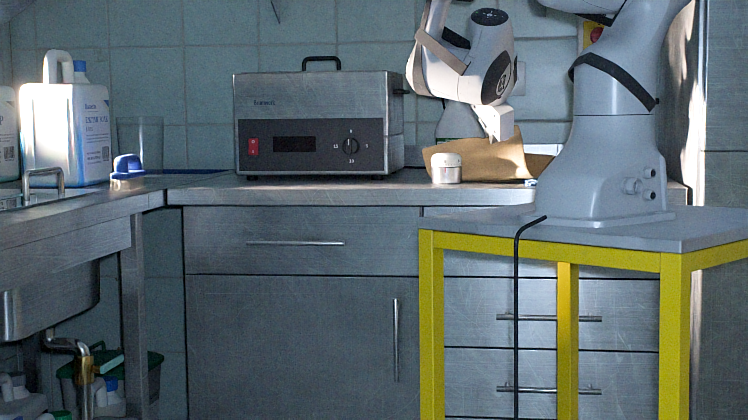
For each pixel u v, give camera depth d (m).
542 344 2.052
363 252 2.091
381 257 2.086
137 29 2.723
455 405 2.093
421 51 1.897
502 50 1.902
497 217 1.453
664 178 1.413
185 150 2.738
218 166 2.727
